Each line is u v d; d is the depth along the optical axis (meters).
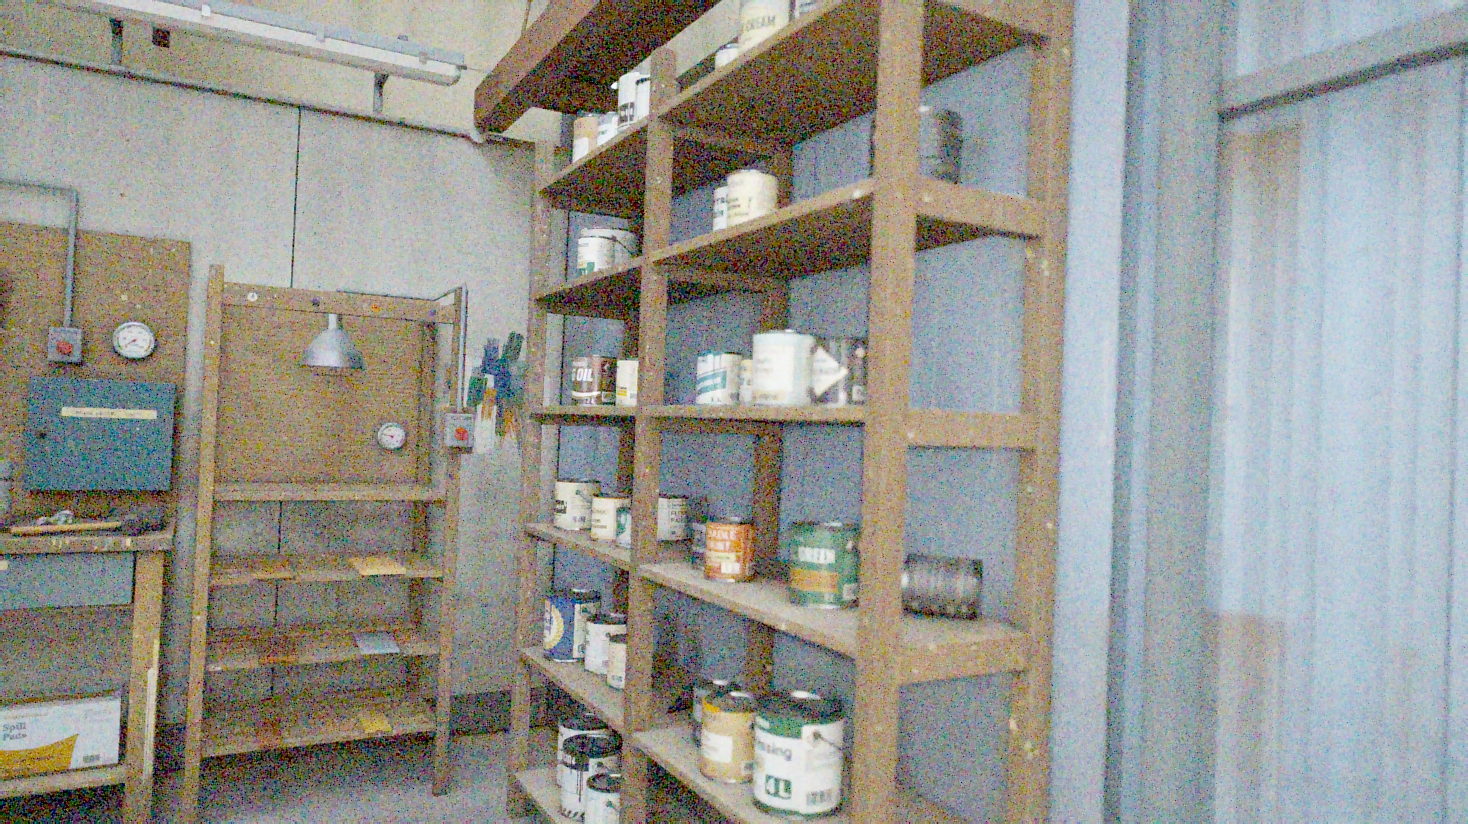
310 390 3.551
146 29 3.526
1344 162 1.519
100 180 3.258
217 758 3.435
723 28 3.526
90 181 3.244
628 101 2.639
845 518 2.255
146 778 2.832
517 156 3.958
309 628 3.525
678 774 2.068
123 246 3.269
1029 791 1.656
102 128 3.260
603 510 2.698
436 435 3.803
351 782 3.341
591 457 3.715
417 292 3.766
